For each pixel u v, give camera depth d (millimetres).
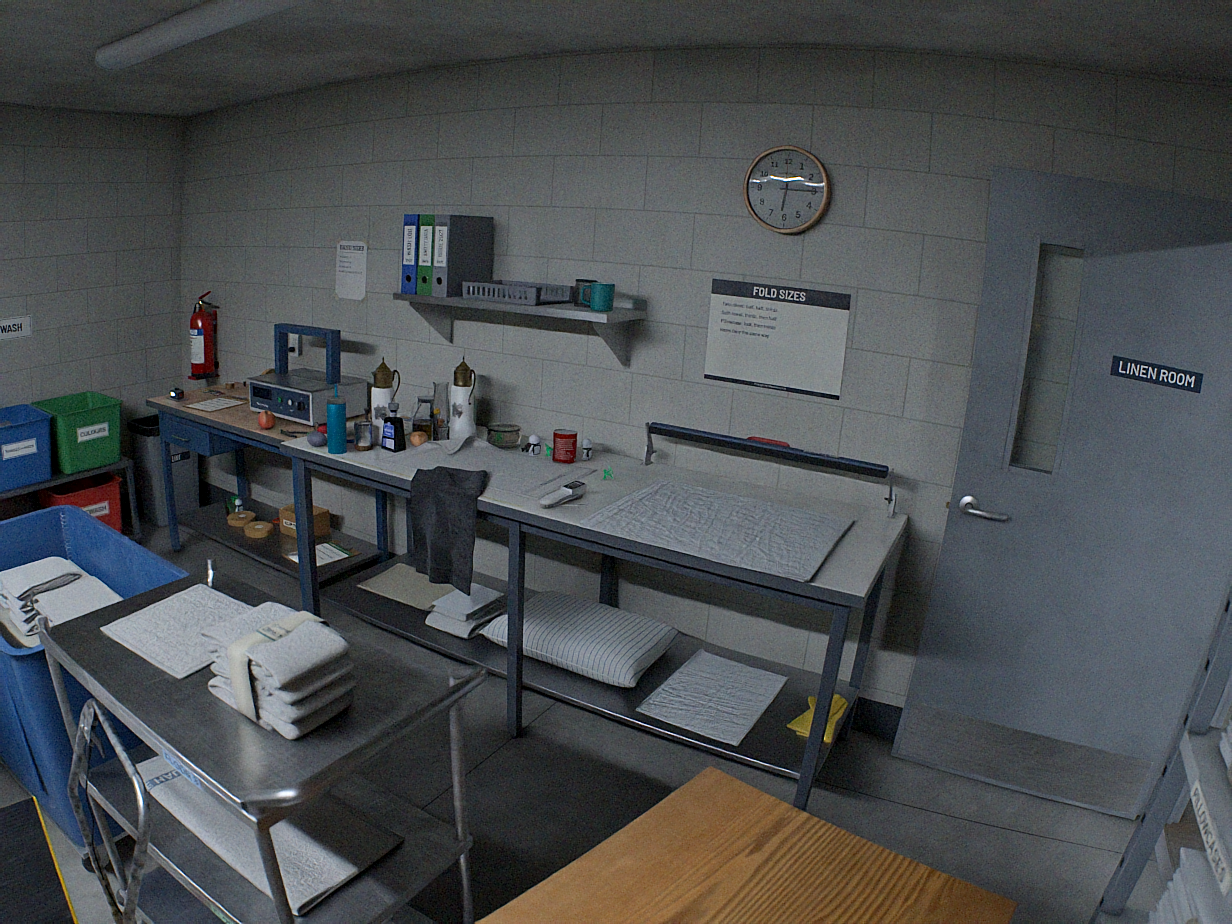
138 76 2836
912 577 2625
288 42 2557
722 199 2681
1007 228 2141
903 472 2573
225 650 1174
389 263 3469
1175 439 1966
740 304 2727
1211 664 930
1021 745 2379
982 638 2410
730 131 2612
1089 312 2053
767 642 2945
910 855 2139
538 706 2908
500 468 2765
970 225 2300
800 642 2879
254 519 3902
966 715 2479
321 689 1202
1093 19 1590
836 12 2006
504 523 2501
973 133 2225
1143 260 1928
